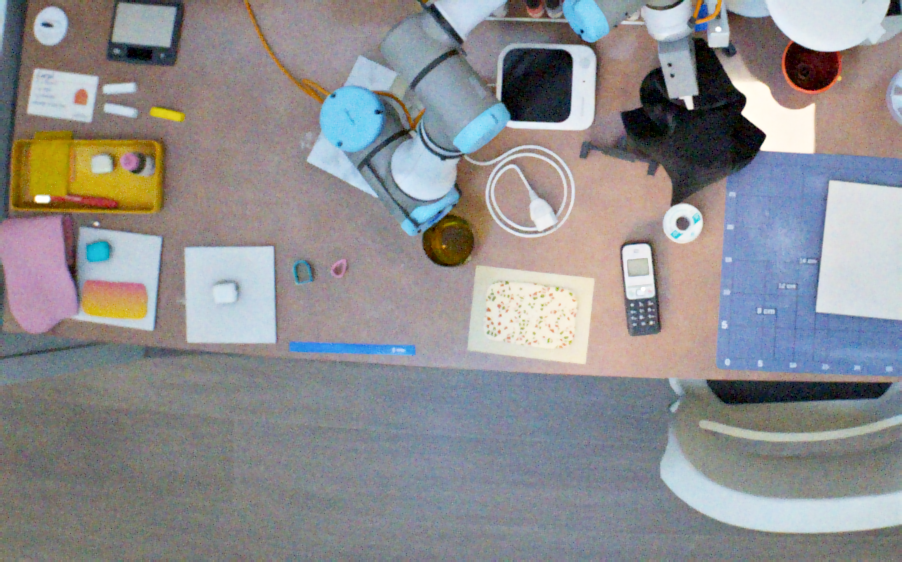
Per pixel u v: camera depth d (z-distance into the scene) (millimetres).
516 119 1715
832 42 1547
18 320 1675
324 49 1746
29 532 2360
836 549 2377
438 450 2396
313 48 1746
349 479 2387
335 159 1712
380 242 1712
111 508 2371
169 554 2361
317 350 1691
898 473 1664
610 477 2393
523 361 1693
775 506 1588
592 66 1726
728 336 1697
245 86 1738
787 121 1737
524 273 1708
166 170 1722
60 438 2388
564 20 1730
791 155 1728
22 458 2381
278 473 2386
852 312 1694
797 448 2402
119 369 2408
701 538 2378
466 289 1705
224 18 1751
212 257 1700
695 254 1714
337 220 1716
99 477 2379
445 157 1403
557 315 1699
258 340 1686
